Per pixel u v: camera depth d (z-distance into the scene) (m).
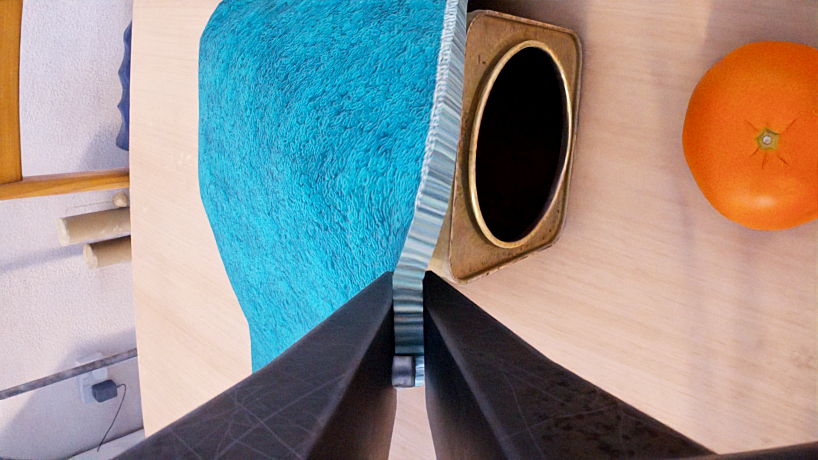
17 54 0.812
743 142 0.147
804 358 0.175
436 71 0.110
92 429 1.768
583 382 0.058
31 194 0.882
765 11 0.166
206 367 0.404
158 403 0.467
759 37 0.169
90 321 1.686
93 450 1.744
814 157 0.136
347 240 0.119
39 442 1.622
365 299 0.085
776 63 0.140
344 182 0.118
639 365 0.213
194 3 0.346
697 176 0.164
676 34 0.185
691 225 0.193
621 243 0.210
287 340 0.192
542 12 0.214
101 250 1.506
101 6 1.463
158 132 0.394
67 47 1.424
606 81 0.204
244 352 0.370
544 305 0.234
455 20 0.120
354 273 0.119
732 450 0.194
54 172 1.491
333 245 0.125
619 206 0.208
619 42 0.198
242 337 0.369
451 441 0.071
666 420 0.209
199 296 0.393
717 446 0.197
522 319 0.241
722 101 0.149
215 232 0.214
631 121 0.201
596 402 0.054
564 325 0.230
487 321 0.075
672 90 0.190
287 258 0.160
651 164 0.199
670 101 0.191
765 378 0.184
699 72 0.183
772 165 0.143
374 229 0.108
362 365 0.066
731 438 0.194
